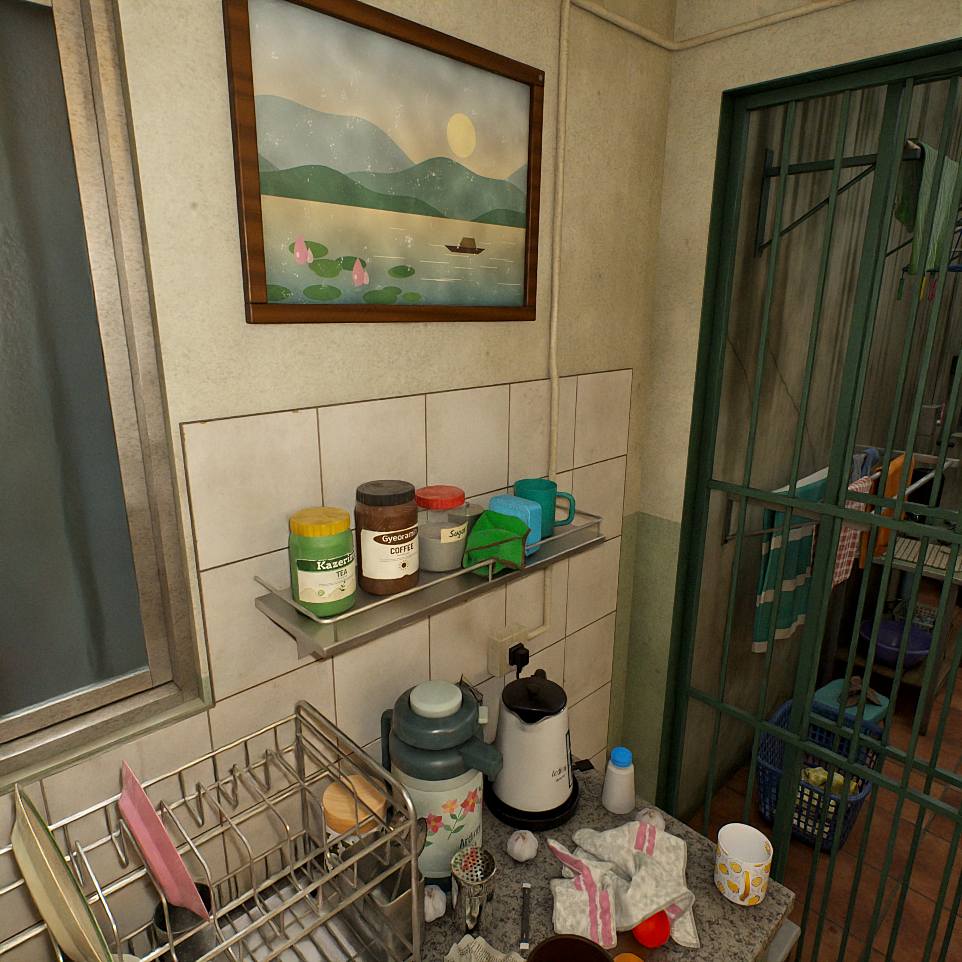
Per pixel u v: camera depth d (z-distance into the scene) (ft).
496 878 3.198
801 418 4.453
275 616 2.903
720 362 4.791
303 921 3.224
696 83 4.378
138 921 2.974
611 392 4.703
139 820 2.101
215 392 2.766
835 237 7.042
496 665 4.272
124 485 2.750
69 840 2.467
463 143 3.366
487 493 4.017
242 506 2.922
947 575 3.999
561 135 3.812
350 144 2.937
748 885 3.194
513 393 3.994
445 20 3.178
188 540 2.812
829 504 4.459
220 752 3.092
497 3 3.370
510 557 3.235
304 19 2.687
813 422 7.689
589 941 2.610
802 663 5.055
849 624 10.626
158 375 2.658
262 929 3.182
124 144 2.417
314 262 2.930
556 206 3.922
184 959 2.632
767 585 6.599
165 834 2.026
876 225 4.178
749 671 7.868
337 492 3.256
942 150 3.887
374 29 2.885
